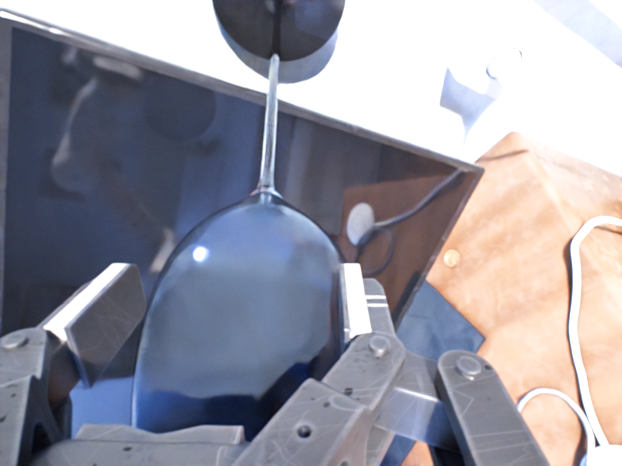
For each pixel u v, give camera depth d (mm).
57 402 94
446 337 591
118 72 290
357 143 400
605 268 430
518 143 544
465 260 594
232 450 64
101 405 448
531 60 448
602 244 478
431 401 78
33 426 68
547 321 473
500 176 560
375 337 86
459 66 451
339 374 78
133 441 67
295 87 466
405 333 671
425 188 468
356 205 441
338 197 426
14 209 310
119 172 326
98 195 329
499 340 525
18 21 256
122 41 386
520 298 507
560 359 454
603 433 406
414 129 563
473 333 550
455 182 482
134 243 363
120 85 295
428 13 413
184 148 337
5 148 288
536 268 494
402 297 559
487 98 534
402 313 580
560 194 491
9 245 323
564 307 458
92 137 306
